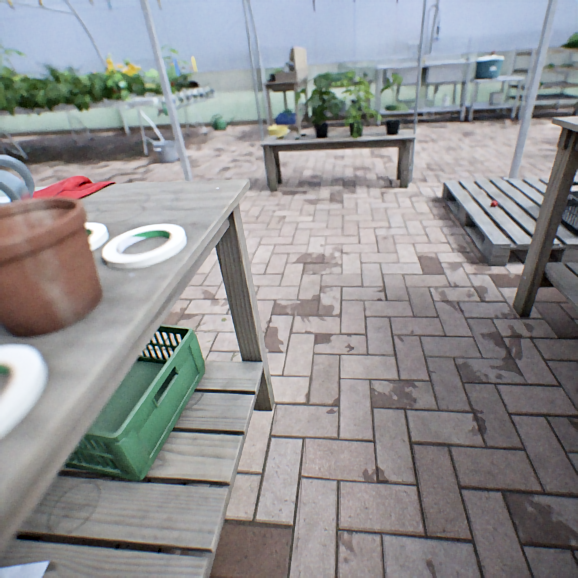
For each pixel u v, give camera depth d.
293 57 4.351
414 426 1.029
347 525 0.821
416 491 0.877
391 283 1.682
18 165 0.686
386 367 1.230
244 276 0.841
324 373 1.224
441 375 1.185
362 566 0.754
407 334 1.371
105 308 0.385
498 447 0.961
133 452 0.676
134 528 0.641
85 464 0.725
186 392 0.866
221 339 1.412
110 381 0.381
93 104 4.111
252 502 0.877
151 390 0.725
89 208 0.681
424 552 0.768
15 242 0.292
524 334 1.329
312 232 2.238
